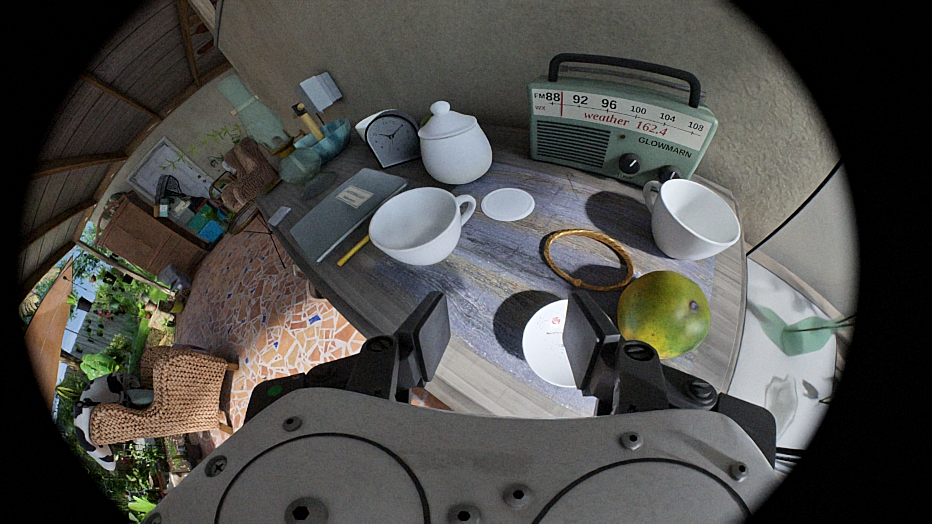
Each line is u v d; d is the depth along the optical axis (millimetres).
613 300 172
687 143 133
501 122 410
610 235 206
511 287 211
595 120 190
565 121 216
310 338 1242
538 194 266
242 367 1269
